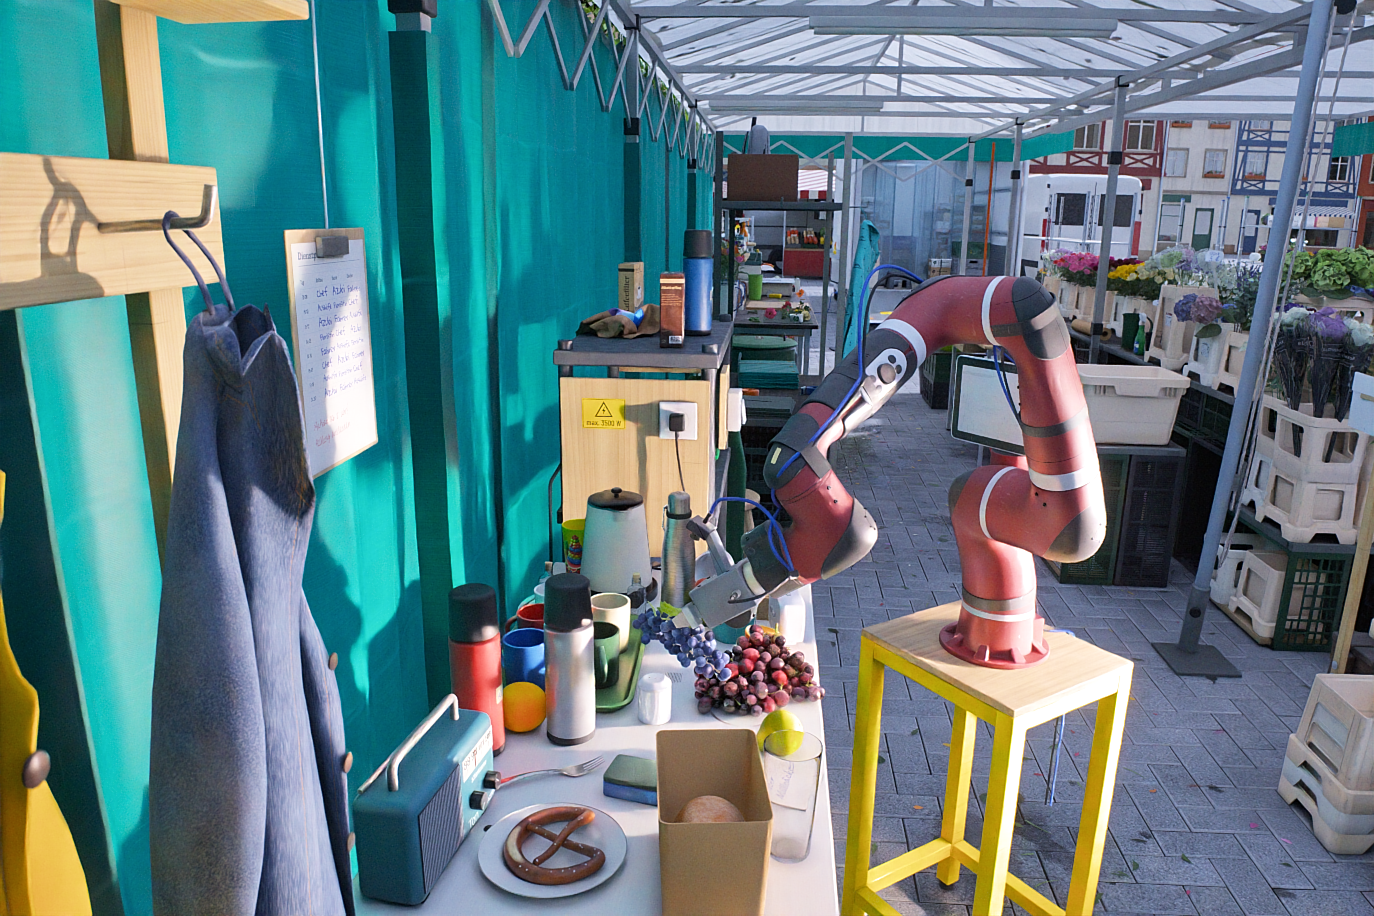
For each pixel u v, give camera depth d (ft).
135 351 2.564
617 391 6.994
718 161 12.692
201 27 3.574
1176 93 15.825
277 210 4.020
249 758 2.261
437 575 5.712
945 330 4.710
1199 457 14.287
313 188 4.254
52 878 1.810
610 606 5.930
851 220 41.956
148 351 2.560
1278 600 11.501
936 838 7.975
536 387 8.917
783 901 3.705
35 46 2.697
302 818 2.478
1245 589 12.376
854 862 6.652
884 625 6.329
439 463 5.530
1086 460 4.758
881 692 6.353
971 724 6.973
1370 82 17.123
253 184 3.895
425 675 6.319
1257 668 11.046
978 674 5.650
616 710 5.112
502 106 7.705
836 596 13.151
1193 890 7.314
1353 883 7.336
